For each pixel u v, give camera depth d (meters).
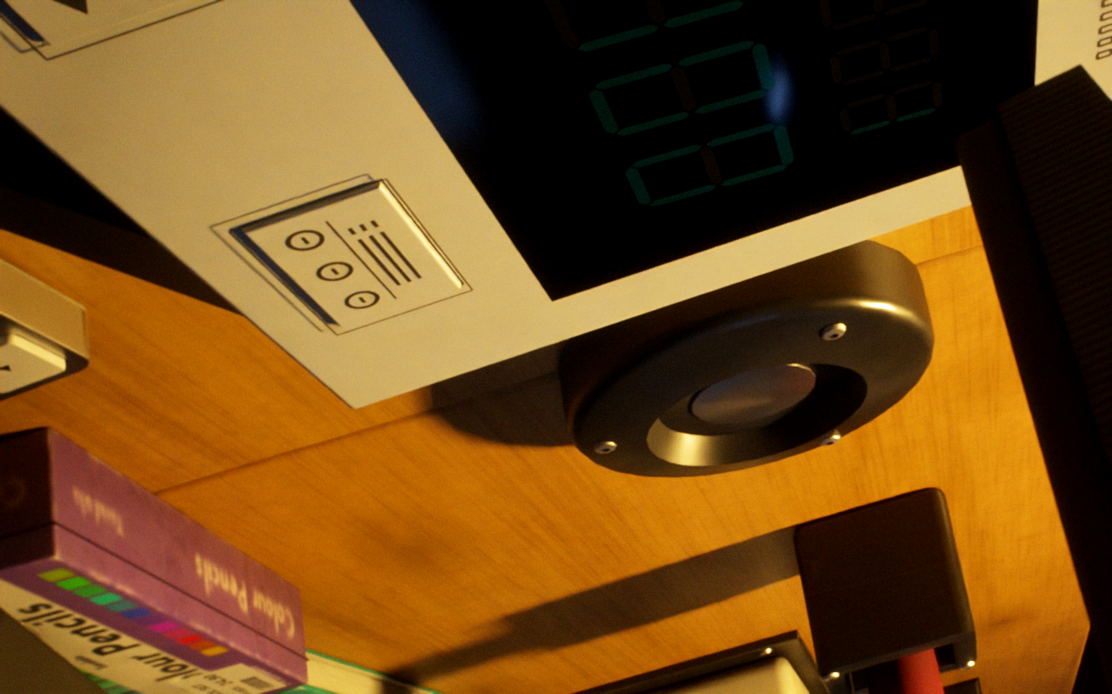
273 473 0.406
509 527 0.489
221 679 0.454
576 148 0.136
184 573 0.406
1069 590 0.781
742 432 0.419
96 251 0.190
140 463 0.380
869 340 0.371
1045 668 0.976
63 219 0.180
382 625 0.550
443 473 0.434
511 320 0.162
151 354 0.332
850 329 0.363
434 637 0.580
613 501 0.491
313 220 0.134
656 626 0.646
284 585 0.478
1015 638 0.861
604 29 0.121
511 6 0.116
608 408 0.372
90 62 0.109
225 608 0.429
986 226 0.055
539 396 0.402
